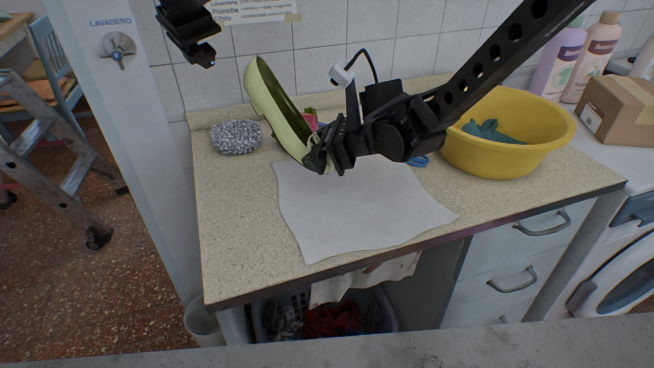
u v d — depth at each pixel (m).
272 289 0.547
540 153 0.688
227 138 0.856
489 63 0.347
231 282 0.543
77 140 1.815
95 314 1.455
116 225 1.865
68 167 2.285
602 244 0.892
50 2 0.685
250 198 0.701
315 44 0.920
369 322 1.423
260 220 0.651
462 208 0.676
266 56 0.895
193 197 1.068
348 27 0.924
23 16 2.438
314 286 0.739
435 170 0.774
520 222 0.759
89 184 2.143
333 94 0.991
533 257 0.890
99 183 2.151
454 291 0.848
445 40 1.049
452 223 0.644
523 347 0.434
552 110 0.783
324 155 0.594
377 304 1.404
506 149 0.654
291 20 0.863
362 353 0.429
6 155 1.396
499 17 1.067
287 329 1.197
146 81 0.832
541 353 0.428
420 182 0.739
